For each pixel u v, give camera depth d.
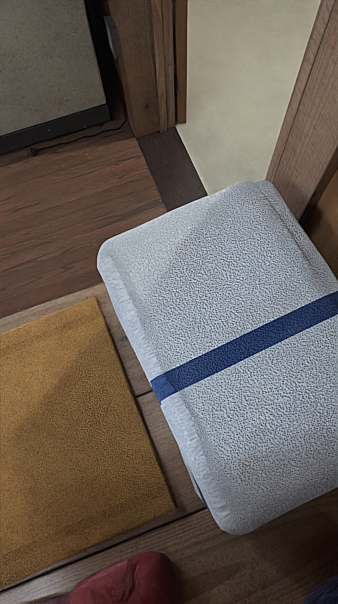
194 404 0.402
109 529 0.553
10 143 1.764
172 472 0.581
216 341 0.427
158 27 1.380
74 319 0.650
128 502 0.566
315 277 0.448
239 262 0.454
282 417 0.397
